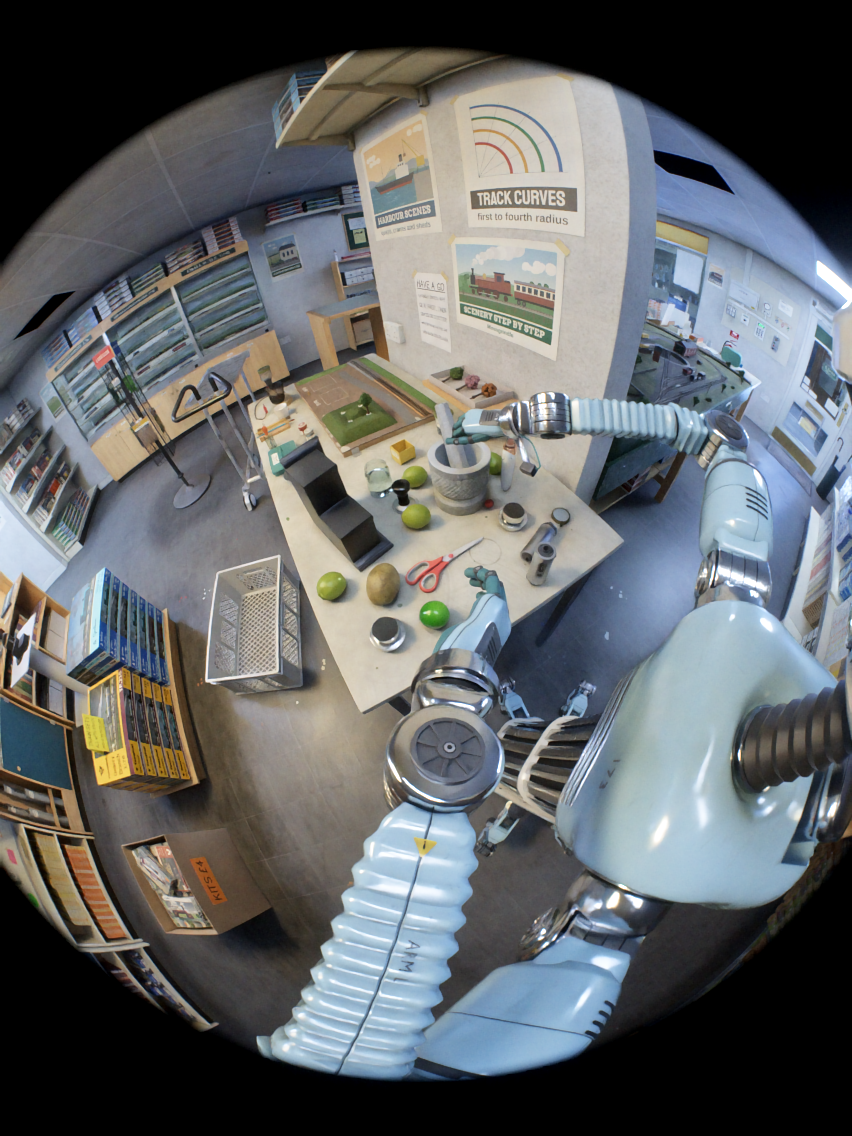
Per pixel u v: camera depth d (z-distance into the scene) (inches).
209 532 81.17
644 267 13.01
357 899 3.31
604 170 6.65
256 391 129.34
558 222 13.80
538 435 18.54
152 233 35.70
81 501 96.34
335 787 44.89
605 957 2.83
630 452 33.06
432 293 33.55
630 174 5.64
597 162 6.29
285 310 116.64
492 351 31.94
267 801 43.26
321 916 30.11
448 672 8.30
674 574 58.83
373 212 29.07
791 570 52.04
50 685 46.15
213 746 48.99
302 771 46.58
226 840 36.64
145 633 51.30
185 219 41.14
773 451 81.33
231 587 63.98
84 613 38.98
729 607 8.25
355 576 29.77
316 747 48.99
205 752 48.21
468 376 33.70
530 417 18.72
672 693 8.25
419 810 5.12
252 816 41.40
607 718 12.61
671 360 55.80
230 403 124.75
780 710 4.45
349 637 26.50
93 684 37.85
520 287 22.35
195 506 89.19
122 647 41.80
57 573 83.84
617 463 32.42
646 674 11.23
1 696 22.93
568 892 6.20
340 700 53.56
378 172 20.92
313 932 27.64
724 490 11.58
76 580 80.99
